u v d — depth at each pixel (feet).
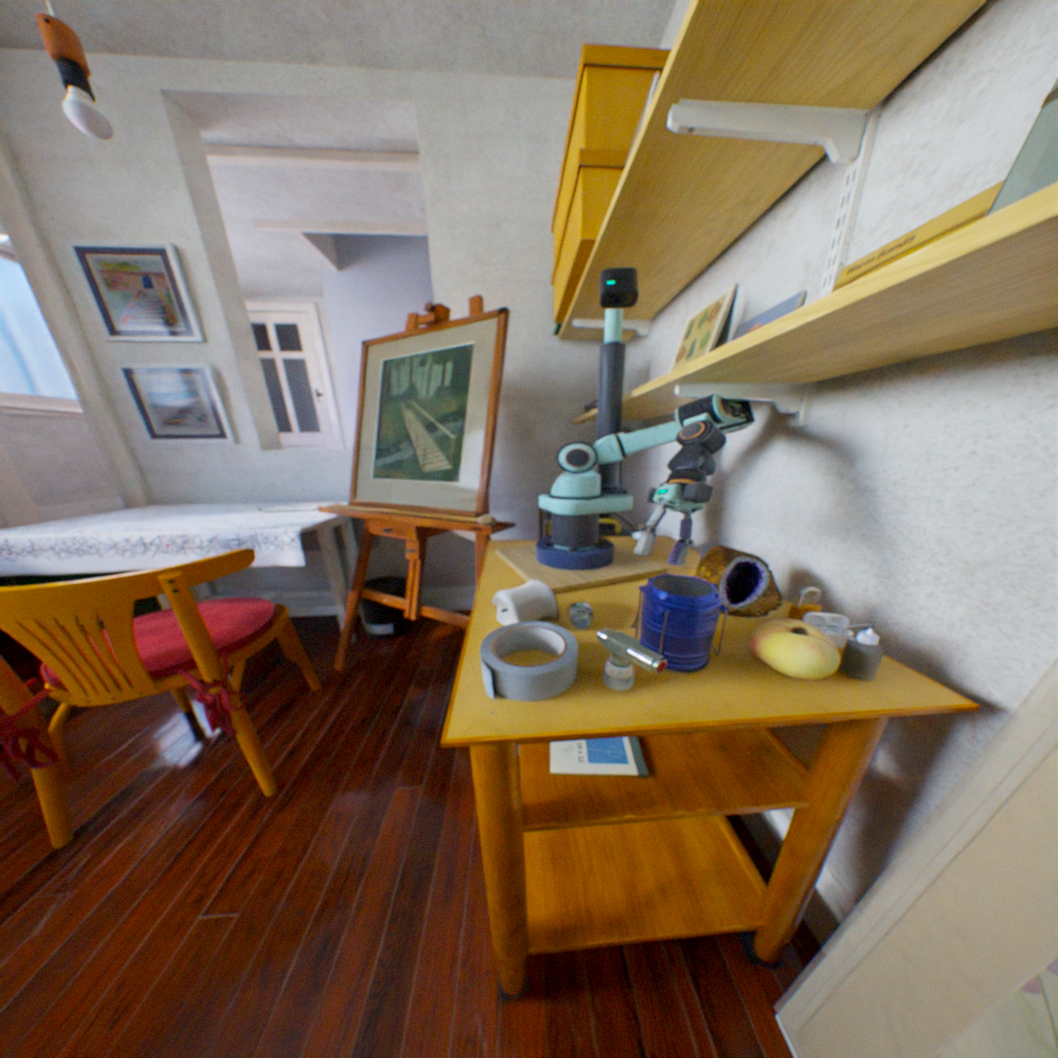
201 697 2.349
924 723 1.428
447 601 5.850
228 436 4.775
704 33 1.214
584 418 3.981
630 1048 1.584
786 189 1.956
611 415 2.369
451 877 2.223
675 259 2.674
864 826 1.700
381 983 1.784
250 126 4.083
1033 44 1.066
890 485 1.521
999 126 1.146
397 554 5.583
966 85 1.223
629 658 1.139
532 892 1.785
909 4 1.139
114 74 3.594
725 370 1.542
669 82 1.376
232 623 2.894
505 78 3.795
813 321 0.945
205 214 4.151
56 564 3.250
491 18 3.282
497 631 1.395
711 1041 1.600
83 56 2.122
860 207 1.603
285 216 6.236
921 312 0.888
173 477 4.966
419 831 2.492
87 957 1.886
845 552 1.743
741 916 1.686
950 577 1.323
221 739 3.305
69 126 3.701
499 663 1.188
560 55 3.597
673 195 1.994
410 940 1.939
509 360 4.738
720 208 2.106
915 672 1.296
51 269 4.041
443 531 3.503
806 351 1.244
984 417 1.210
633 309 3.635
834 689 1.210
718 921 1.669
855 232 1.630
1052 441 1.059
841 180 1.688
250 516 3.972
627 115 2.265
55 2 3.135
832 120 1.513
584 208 2.422
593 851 1.964
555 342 4.700
